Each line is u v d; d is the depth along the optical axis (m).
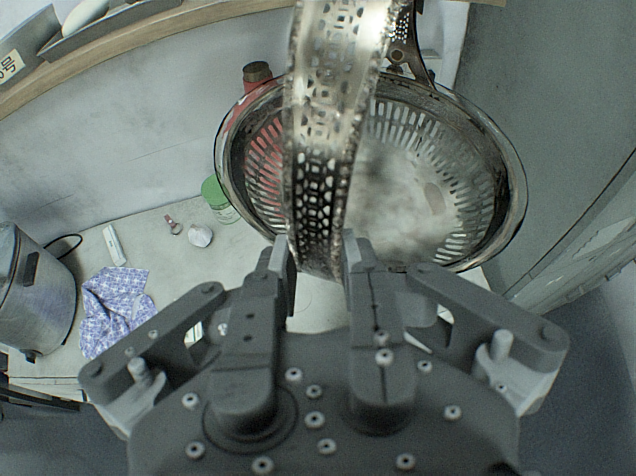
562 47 0.314
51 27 0.271
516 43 0.409
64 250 0.768
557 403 1.143
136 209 0.810
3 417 1.181
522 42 0.394
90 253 0.755
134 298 0.656
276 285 0.105
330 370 0.069
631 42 0.190
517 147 0.509
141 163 0.685
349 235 0.139
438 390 0.059
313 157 0.090
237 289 0.114
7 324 0.448
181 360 0.090
